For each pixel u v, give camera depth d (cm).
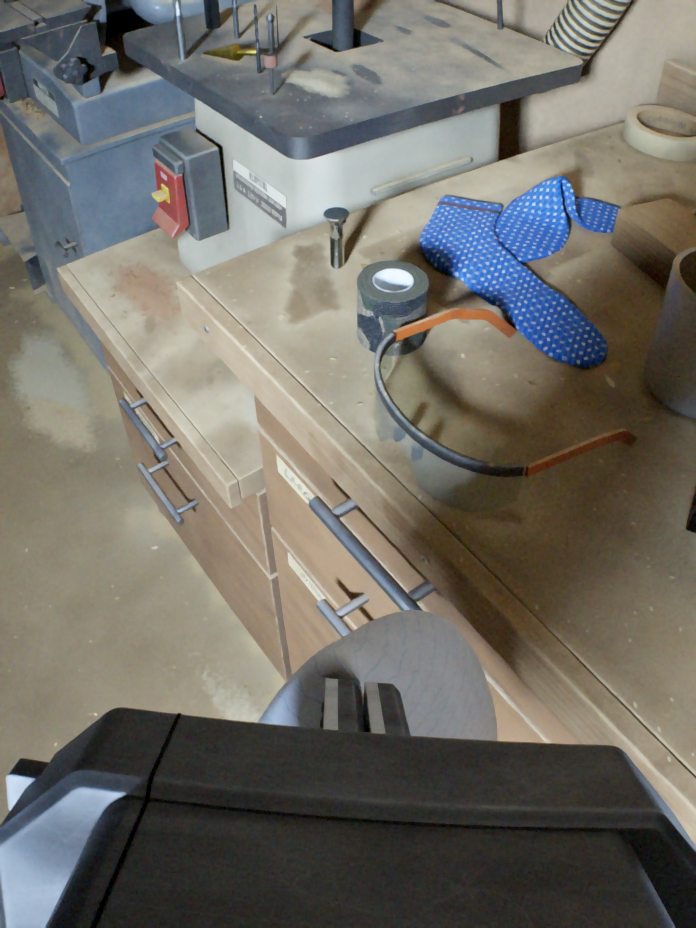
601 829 11.4
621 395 56.8
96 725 12.9
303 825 11.0
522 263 67.8
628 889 9.9
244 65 80.0
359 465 52.0
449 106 75.0
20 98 153.5
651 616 44.5
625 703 40.9
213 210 94.6
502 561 47.1
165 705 131.3
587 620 44.4
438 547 47.8
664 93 89.1
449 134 85.3
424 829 11.2
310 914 9.1
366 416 55.0
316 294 64.3
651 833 11.4
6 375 186.6
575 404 56.1
